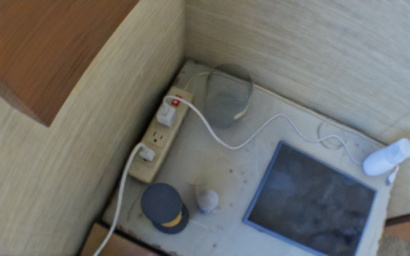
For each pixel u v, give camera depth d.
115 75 0.369
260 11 0.446
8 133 0.206
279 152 0.544
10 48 0.122
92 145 0.384
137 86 0.459
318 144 0.566
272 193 0.513
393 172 0.550
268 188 0.517
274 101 0.597
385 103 0.490
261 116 0.582
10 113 0.201
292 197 0.512
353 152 0.564
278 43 0.495
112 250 0.447
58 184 0.324
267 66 0.565
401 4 0.302
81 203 0.413
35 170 0.265
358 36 0.394
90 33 0.192
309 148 0.561
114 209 0.495
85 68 0.206
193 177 0.527
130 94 0.445
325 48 0.453
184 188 0.518
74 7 0.160
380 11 0.333
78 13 0.167
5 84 0.131
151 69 0.487
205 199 0.452
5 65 0.124
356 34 0.393
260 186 0.518
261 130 0.570
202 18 0.518
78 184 0.381
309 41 0.456
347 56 0.443
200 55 0.626
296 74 0.547
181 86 0.597
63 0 0.146
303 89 0.578
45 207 0.307
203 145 0.552
